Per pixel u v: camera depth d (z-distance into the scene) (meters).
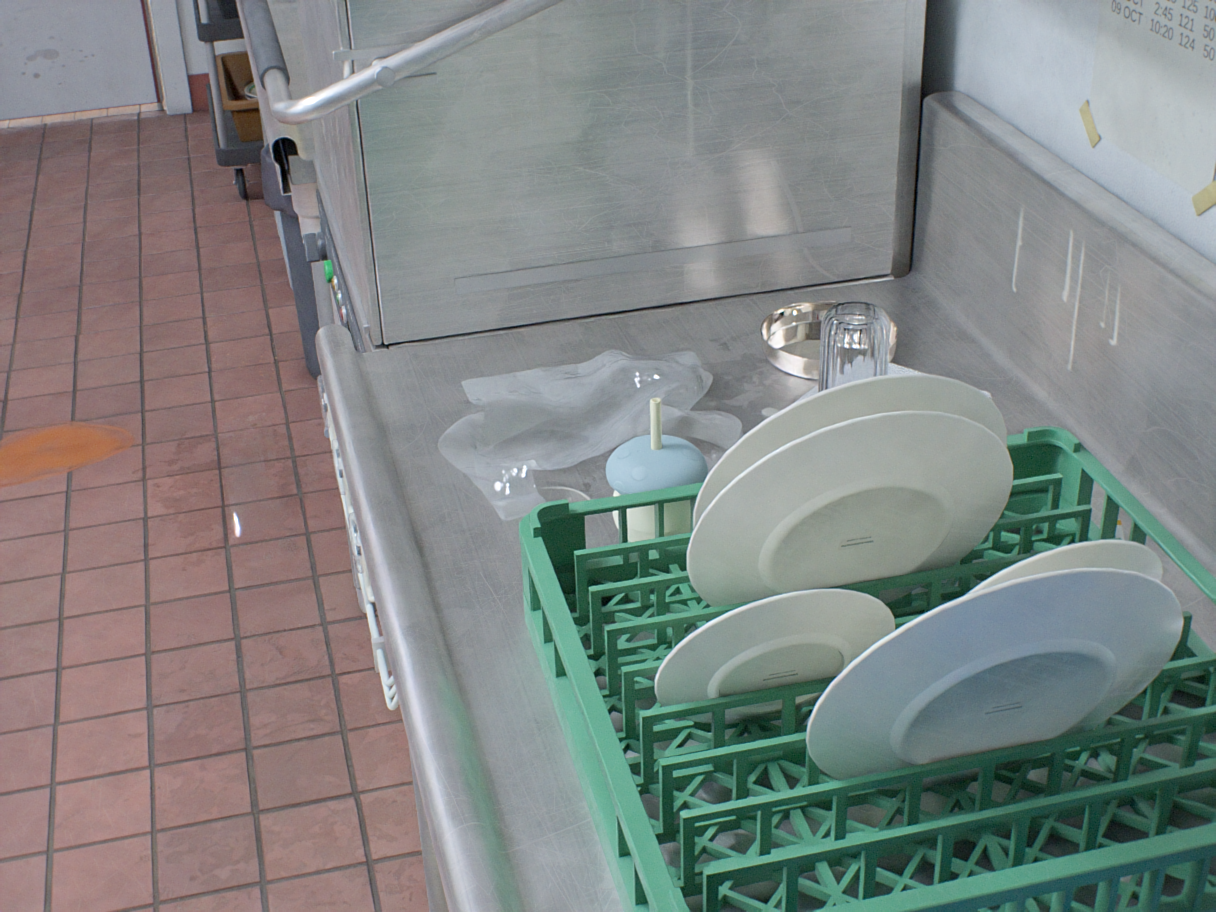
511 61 1.692
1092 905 1.063
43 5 5.130
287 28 2.982
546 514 1.330
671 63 1.738
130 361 3.770
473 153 1.730
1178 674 1.222
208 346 3.832
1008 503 1.442
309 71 2.200
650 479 1.390
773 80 1.777
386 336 1.808
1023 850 1.042
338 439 1.590
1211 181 1.394
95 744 2.582
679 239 1.843
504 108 1.715
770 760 1.164
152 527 3.141
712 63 1.749
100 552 3.069
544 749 1.217
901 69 1.810
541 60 1.699
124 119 5.339
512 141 1.735
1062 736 1.083
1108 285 1.499
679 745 1.187
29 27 5.152
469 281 1.798
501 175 1.750
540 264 1.814
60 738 2.597
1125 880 1.081
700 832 1.110
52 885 2.314
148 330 3.913
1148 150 1.484
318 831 2.397
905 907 0.948
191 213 4.573
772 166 1.828
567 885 1.095
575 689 1.139
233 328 3.907
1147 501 1.482
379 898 2.278
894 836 1.007
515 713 1.255
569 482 1.551
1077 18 1.571
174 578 2.986
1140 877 1.062
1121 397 1.507
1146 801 1.115
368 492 1.470
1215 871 1.085
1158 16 1.432
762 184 1.835
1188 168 1.425
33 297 4.106
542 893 1.089
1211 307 1.342
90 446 3.423
